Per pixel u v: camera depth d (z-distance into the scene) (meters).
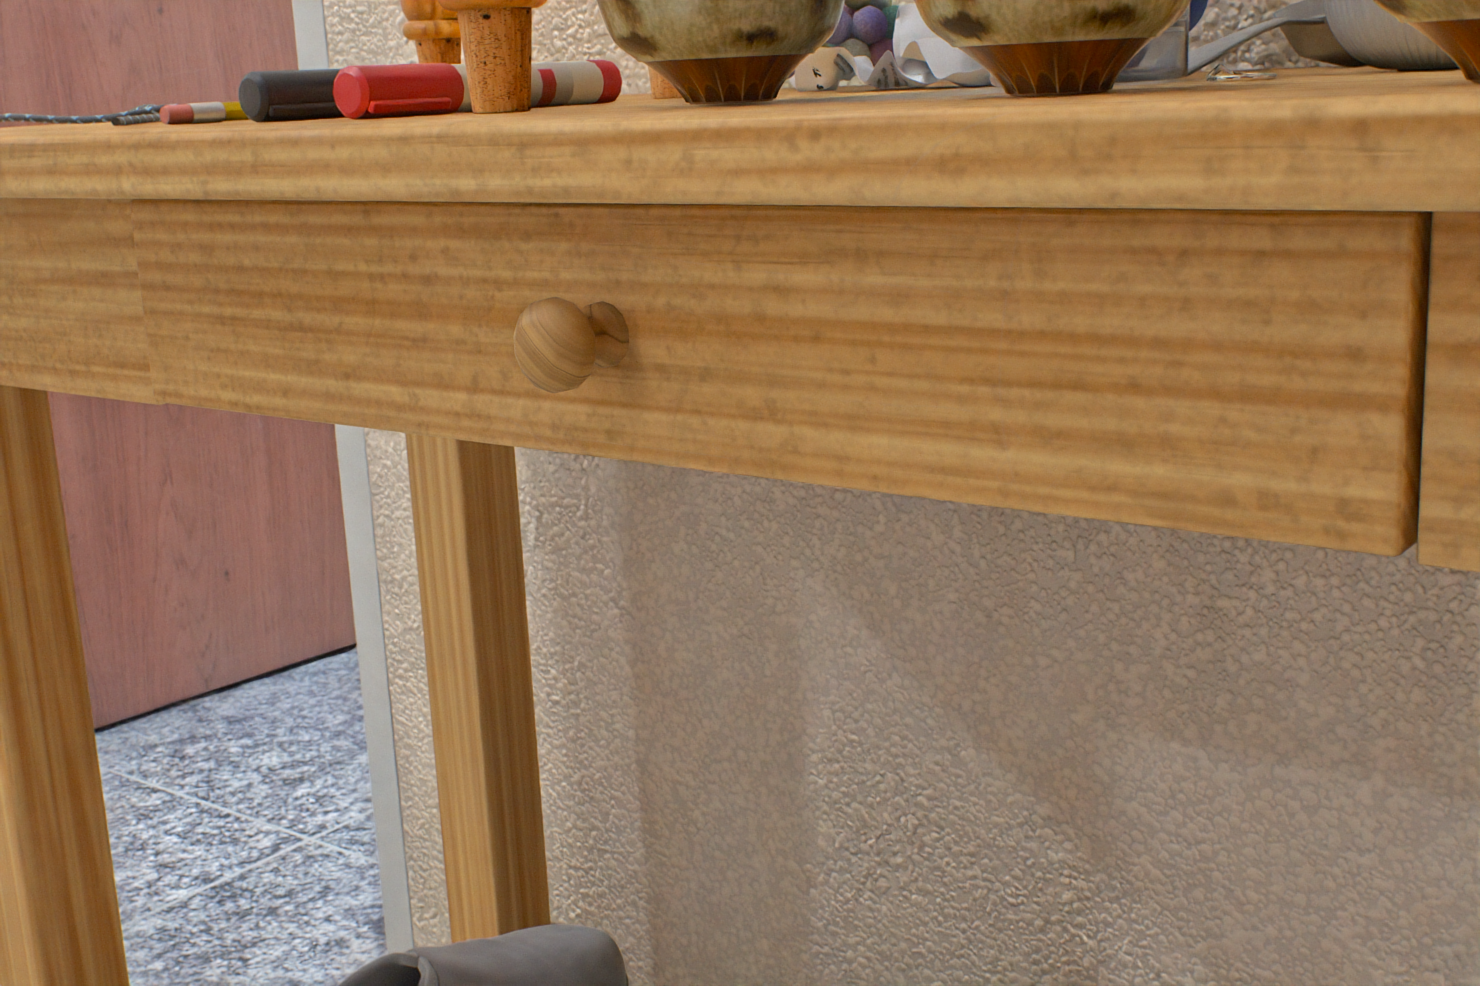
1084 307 0.418
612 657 1.066
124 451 1.903
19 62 1.765
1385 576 0.766
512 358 0.538
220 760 1.831
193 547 1.980
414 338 0.563
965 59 0.606
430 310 0.556
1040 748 0.893
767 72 0.512
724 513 0.988
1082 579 0.858
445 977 0.891
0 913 0.812
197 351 0.635
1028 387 0.431
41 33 1.778
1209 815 0.843
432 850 1.213
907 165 0.400
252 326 0.612
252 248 0.603
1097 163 0.371
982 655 0.902
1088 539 0.851
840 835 0.986
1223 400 0.401
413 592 1.167
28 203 0.688
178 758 1.842
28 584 0.777
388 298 0.566
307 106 0.615
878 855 0.972
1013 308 0.429
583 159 0.458
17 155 0.618
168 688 1.978
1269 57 0.749
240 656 2.044
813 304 0.465
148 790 1.761
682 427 0.502
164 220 0.630
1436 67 0.517
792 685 0.984
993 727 0.908
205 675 2.012
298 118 0.621
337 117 0.635
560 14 0.983
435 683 1.031
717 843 1.046
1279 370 0.392
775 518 0.966
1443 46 0.372
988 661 0.901
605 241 0.505
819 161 0.414
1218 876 0.847
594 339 0.490
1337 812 0.803
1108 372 0.417
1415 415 0.382
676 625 1.028
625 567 1.044
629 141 0.448
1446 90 0.340
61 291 0.687
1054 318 0.423
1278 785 0.818
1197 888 0.855
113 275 0.664
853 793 0.974
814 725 0.981
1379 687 0.778
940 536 0.903
